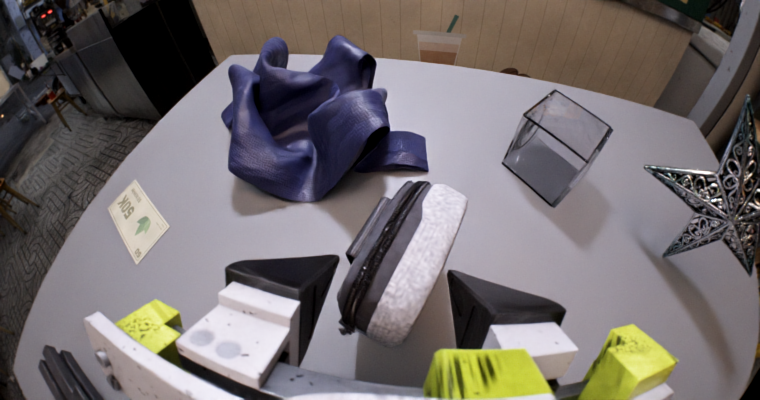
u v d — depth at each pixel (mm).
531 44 536
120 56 1128
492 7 503
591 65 514
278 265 83
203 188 283
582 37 474
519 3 475
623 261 169
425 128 322
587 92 353
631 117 303
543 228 213
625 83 505
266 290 66
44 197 1221
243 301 59
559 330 51
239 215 255
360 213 249
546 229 212
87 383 99
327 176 258
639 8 361
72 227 1035
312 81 287
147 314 54
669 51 384
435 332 167
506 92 363
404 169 281
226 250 227
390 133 306
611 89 535
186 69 1664
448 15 547
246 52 756
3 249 801
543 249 199
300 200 260
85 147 1618
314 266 92
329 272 105
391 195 260
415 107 352
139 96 1385
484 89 371
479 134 307
